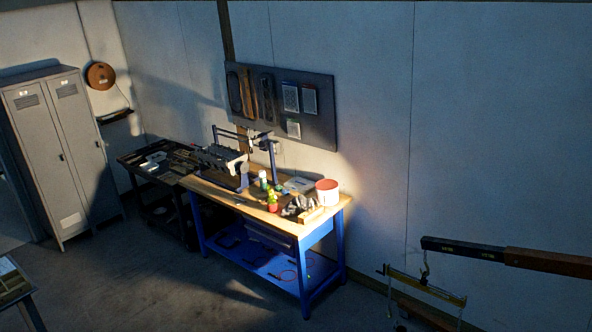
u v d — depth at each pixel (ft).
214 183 12.510
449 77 8.281
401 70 8.914
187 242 14.027
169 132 16.598
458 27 7.801
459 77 8.149
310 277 11.952
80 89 14.213
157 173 14.385
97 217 15.744
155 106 16.549
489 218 8.867
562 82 7.019
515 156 8.012
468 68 7.968
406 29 8.490
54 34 14.585
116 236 15.724
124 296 12.807
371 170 10.509
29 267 14.450
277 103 11.746
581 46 6.650
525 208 8.267
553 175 7.681
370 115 9.890
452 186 9.164
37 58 14.370
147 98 16.733
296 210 10.709
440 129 8.837
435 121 8.843
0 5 13.130
